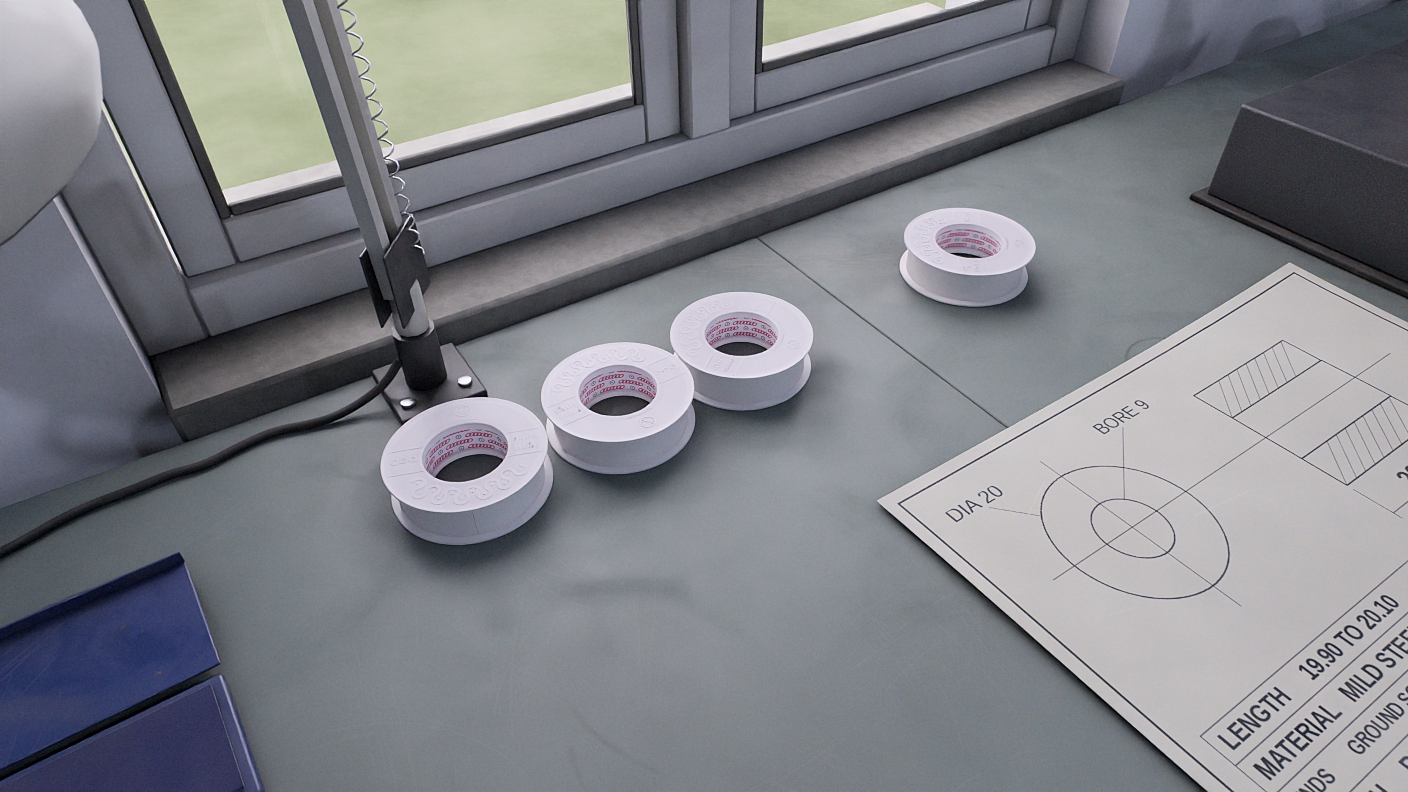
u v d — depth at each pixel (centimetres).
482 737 44.9
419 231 69.8
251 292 65.5
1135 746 43.9
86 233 57.9
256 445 60.5
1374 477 56.2
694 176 80.9
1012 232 72.6
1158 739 43.7
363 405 62.1
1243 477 56.3
